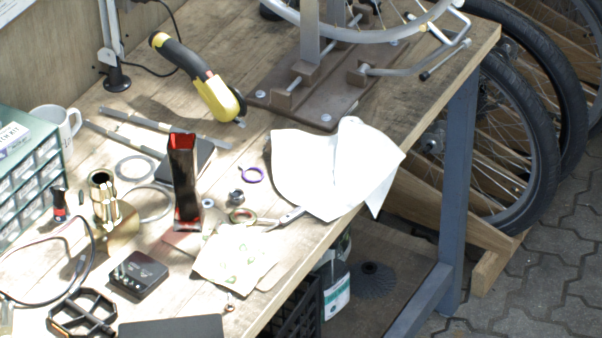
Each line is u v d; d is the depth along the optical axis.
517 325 3.615
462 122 3.190
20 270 2.537
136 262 2.518
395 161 2.719
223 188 2.688
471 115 3.194
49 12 2.722
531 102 3.362
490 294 3.697
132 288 2.470
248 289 2.472
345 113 2.828
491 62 3.356
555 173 3.455
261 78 2.940
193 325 2.399
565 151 3.639
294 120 2.830
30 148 2.543
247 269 2.493
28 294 2.492
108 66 2.904
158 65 2.981
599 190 3.987
